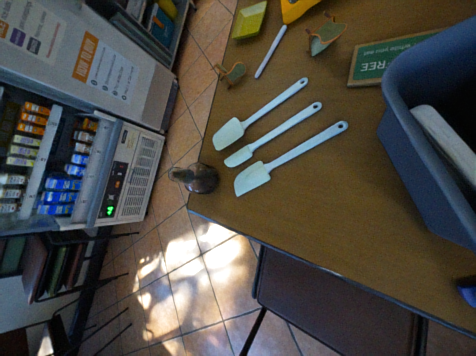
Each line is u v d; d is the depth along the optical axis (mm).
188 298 1250
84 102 1157
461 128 211
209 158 429
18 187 1149
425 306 203
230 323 1051
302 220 291
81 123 1440
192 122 1580
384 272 227
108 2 1282
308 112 311
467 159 152
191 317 1208
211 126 445
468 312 187
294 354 851
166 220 1528
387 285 223
